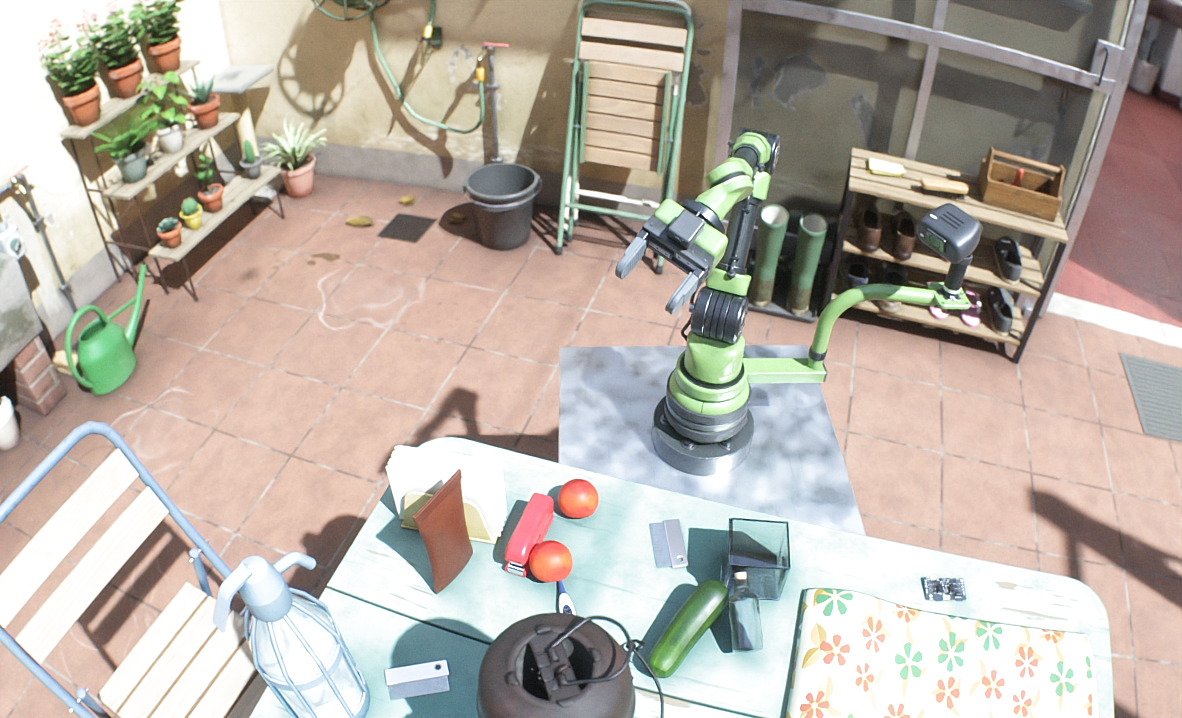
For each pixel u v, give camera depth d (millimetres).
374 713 879
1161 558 1868
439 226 3048
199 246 2971
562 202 2812
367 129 3175
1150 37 4936
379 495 2063
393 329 2578
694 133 2764
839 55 2401
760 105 2613
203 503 2012
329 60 2996
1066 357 2528
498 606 1002
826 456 1369
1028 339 2597
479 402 2331
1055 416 2306
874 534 1983
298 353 2484
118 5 2398
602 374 1520
